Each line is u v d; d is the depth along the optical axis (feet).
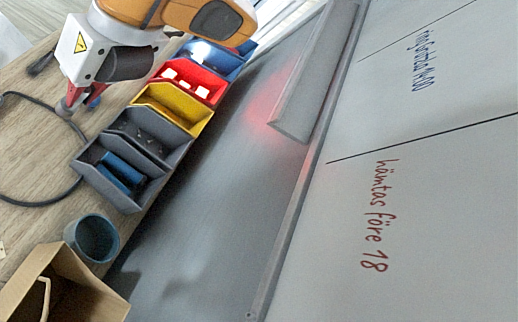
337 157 0.784
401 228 0.520
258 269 0.766
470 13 0.780
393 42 0.973
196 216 1.274
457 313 0.385
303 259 0.636
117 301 0.872
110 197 1.642
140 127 2.004
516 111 0.509
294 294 0.592
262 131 1.370
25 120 1.993
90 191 1.735
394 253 0.499
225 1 0.521
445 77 0.689
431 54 0.785
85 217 1.405
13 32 3.383
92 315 0.961
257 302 0.634
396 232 0.522
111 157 1.748
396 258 0.491
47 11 7.373
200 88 2.102
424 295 0.426
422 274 0.446
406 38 0.930
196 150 2.000
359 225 0.589
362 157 0.714
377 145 0.704
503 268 0.382
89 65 0.734
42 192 1.710
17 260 1.494
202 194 1.393
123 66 0.705
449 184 0.509
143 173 1.738
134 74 0.745
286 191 0.907
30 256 1.309
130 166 1.720
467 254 0.421
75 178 1.776
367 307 0.473
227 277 0.837
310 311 0.541
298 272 0.622
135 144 1.700
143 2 0.562
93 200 1.705
